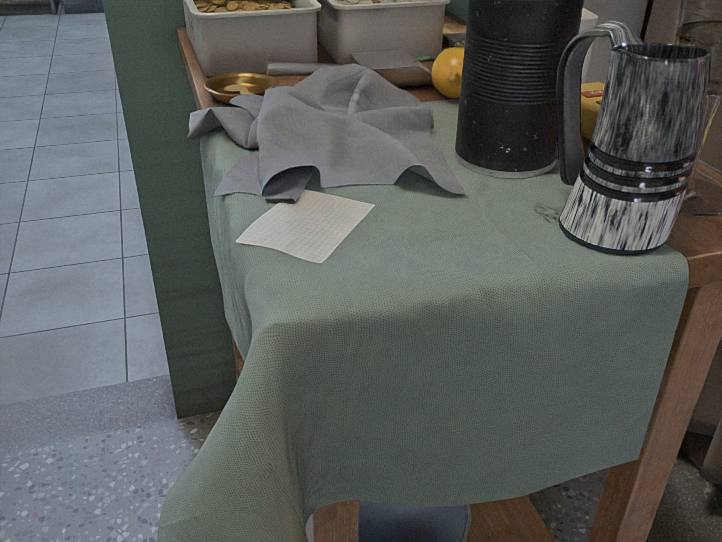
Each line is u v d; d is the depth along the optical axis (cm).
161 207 125.1
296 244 55.4
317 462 57.5
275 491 49.4
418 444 57.2
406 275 51.8
